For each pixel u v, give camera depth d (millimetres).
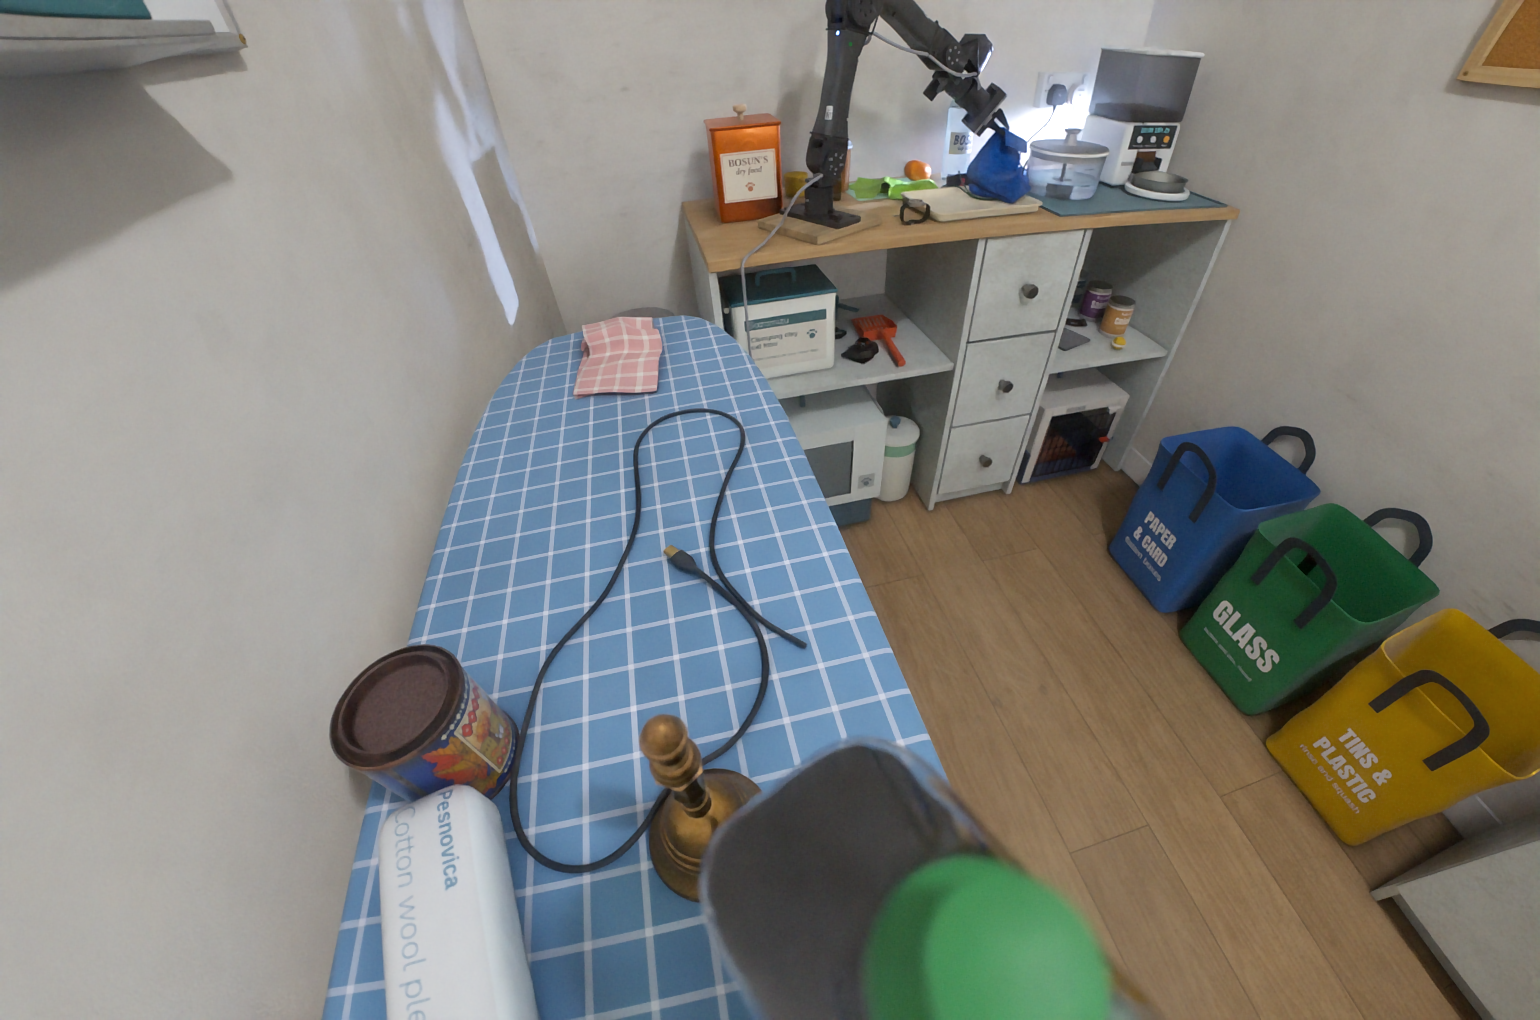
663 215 1407
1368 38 825
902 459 1633
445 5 889
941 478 1631
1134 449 1727
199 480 295
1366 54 837
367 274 526
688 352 734
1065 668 1304
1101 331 1554
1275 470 1230
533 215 1336
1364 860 933
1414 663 971
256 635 318
